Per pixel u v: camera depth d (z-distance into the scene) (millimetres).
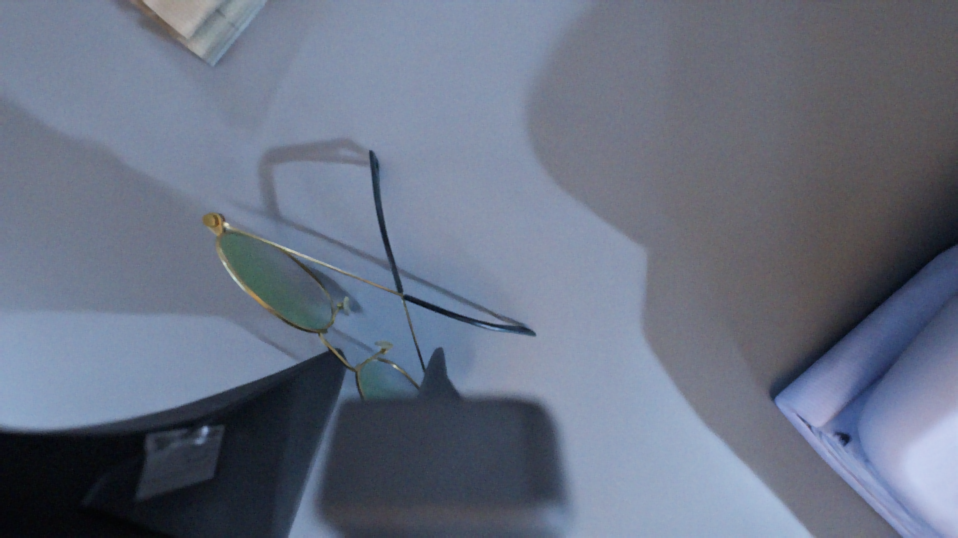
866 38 164
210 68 155
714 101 164
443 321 171
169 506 68
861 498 189
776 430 183
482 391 175
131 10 151
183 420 72
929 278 163
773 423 183
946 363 133
